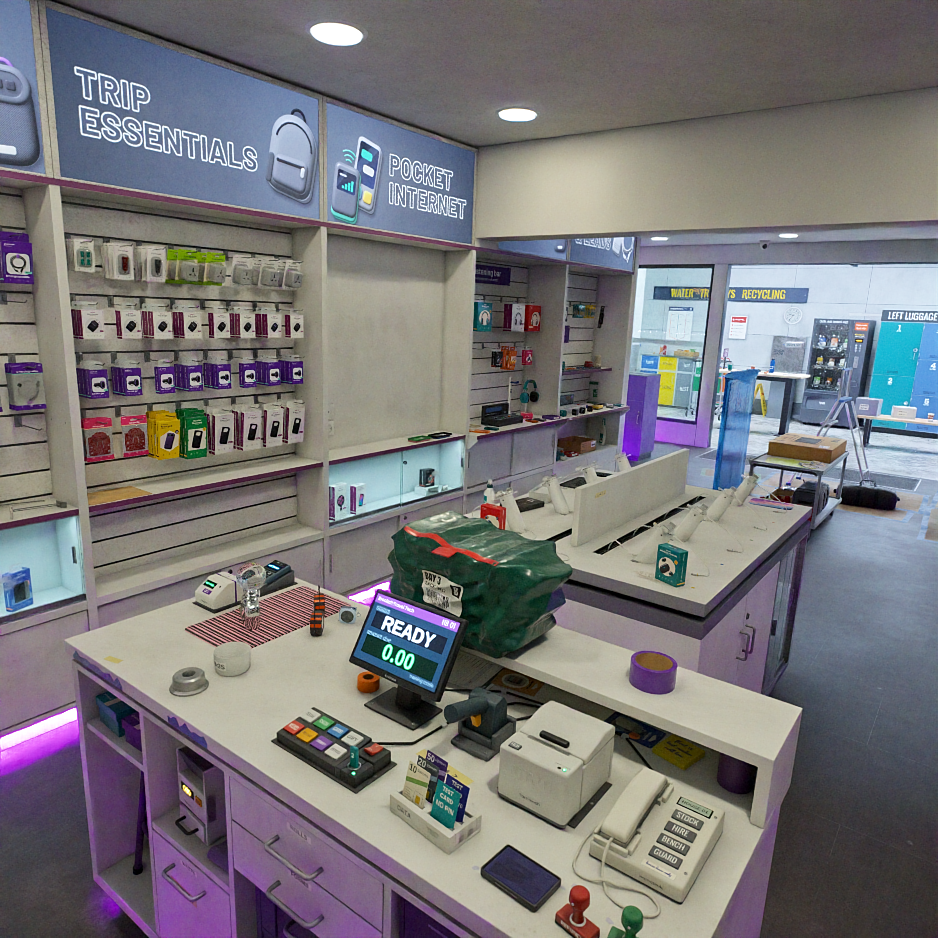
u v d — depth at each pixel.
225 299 3.305
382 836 1.186
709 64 2.738
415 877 1.113
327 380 3.603
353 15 2.407
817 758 2.829
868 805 2.563
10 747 2.704
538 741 1.280
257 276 3.345
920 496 7.319
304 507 3.830
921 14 2.232
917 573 5.014
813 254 8.469
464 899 1.065
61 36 2.400
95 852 1.953
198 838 1.658
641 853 1.127
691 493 3.367
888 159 3.023
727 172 3.424
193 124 2.822
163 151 2.744
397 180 3.774
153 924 1.818
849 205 3.137
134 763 1.728
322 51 2.759
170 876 1.687
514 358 5.321
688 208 3.563
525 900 1.052
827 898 2.140
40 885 2.077
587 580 2.287
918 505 6.943
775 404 12.868
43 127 2.396
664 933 1.020
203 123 2.855
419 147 3.866
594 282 6.424
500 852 1.146
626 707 1.366
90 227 2.776
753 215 3.384
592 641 1.619
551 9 2.299
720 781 1.344
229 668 1.665
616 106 3.330
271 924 1.478
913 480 8.074
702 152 3.479
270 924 1.481
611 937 0.989
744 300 13.098
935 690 3.398
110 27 2.511
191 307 3.013
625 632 2.232
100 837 1.957
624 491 2.780
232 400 3.424
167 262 3.008
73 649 1.795
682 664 2.130
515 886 1.079
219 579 2.065
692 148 3.505
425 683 1.461
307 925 1.290
